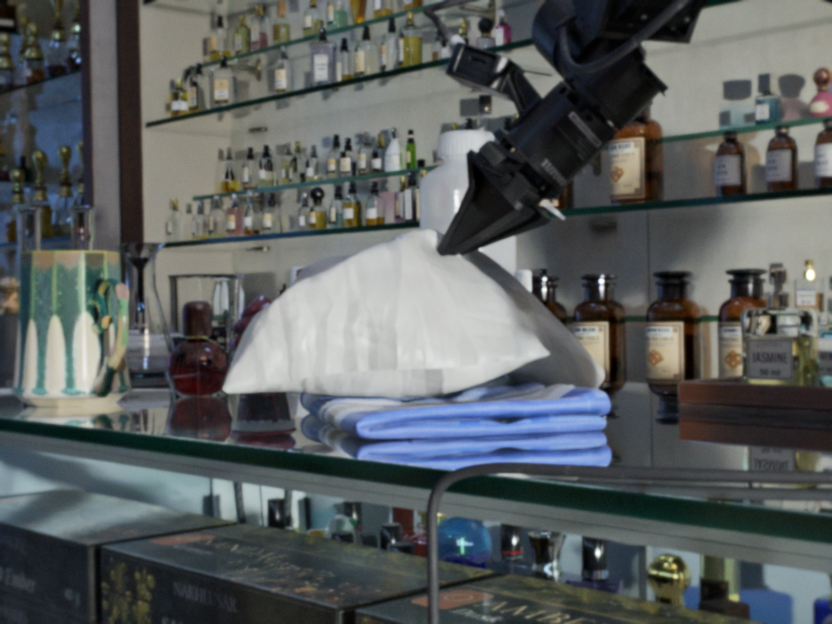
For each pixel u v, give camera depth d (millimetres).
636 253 2374
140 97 3126
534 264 2557
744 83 2200
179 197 3202
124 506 1147
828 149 1851
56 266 1073
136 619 922
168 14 3183
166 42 3179
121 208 3238
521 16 2570
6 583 1072
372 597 776
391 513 1398
